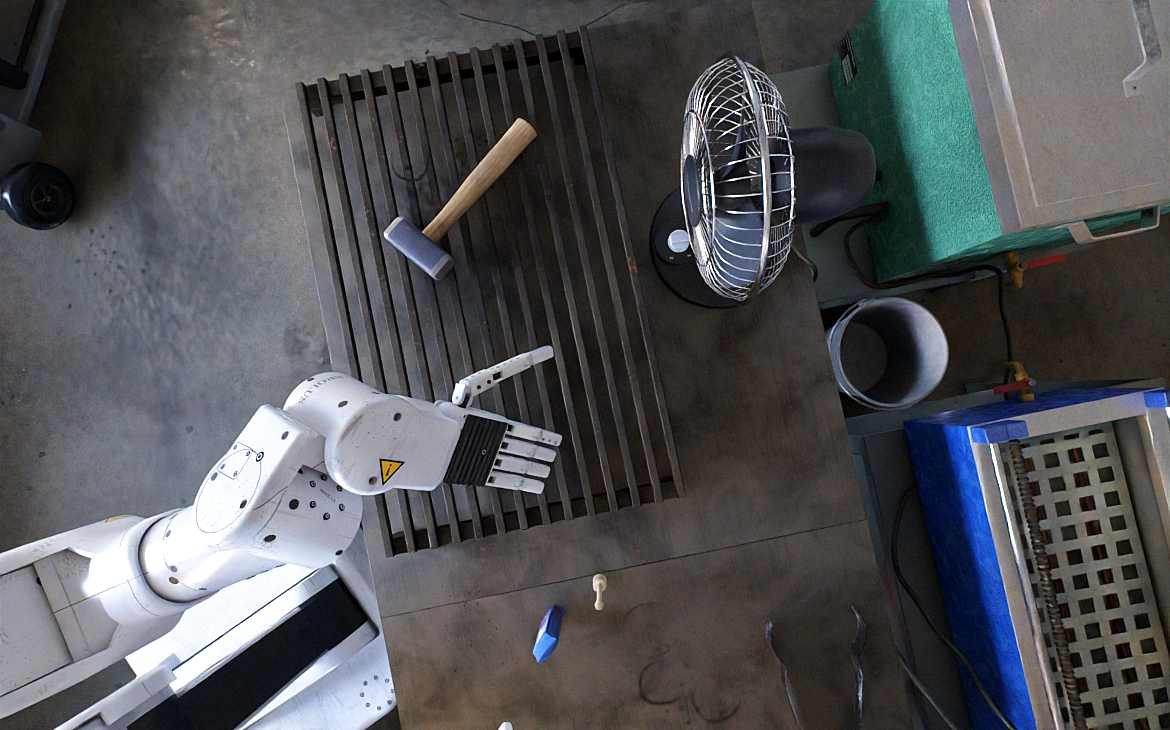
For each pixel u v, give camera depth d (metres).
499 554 0.909
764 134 0.527
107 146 1.745
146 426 1.716
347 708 1.314
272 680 1.079
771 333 0.921
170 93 1.750
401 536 0.863
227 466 0.453
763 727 0.900
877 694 0.901
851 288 1.205
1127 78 0.779
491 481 0.650
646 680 0.902
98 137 1.746
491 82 0.936
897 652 0.906
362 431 0.448
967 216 0.886
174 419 1.716
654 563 0.909
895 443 1.114
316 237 0.927
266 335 1.725
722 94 0.934
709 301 0.906
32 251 1.734
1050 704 0.862
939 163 0.925
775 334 0.921
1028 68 0.788
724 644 0.904
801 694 0.901
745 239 0.646
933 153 0.934
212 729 0.952
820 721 0.900
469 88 0.935
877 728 0.899
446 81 0.908
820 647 0.904
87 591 0.495
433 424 0.498
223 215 1.737
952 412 1.075
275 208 1.738
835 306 1.565
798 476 0.913
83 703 1.688
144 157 1.744
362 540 1.443
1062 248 1.207
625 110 0.934
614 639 0.905
